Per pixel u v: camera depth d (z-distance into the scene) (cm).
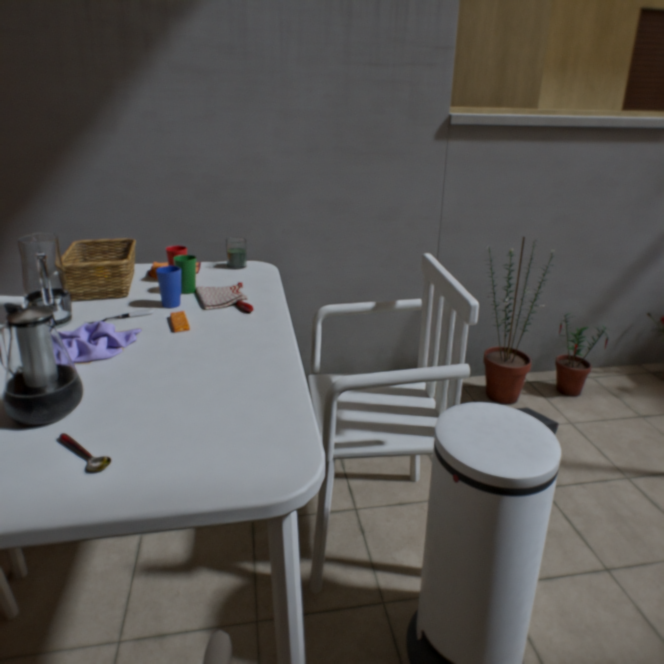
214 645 71.1
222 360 129.8
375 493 206.0
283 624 102.0
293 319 264.2
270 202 243.3
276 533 95.9
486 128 250.5
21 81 209.9
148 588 163.8
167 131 225.6
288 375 123.6
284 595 99.8
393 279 267.1
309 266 256.8
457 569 126.6
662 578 172.3
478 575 124.0
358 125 239.3
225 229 243.6
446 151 250.8
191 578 167.6
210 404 111.2
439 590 133.0
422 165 250.7
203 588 164.4
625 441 242.0
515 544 120.1
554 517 196.5
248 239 247.0
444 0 228.7
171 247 183.1
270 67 224.8
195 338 141.1
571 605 162.2
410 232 260.5
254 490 87.3
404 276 267.6
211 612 156.8
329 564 174.1
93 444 97.6
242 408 110.1
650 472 222.0
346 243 256.4
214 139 230.1
